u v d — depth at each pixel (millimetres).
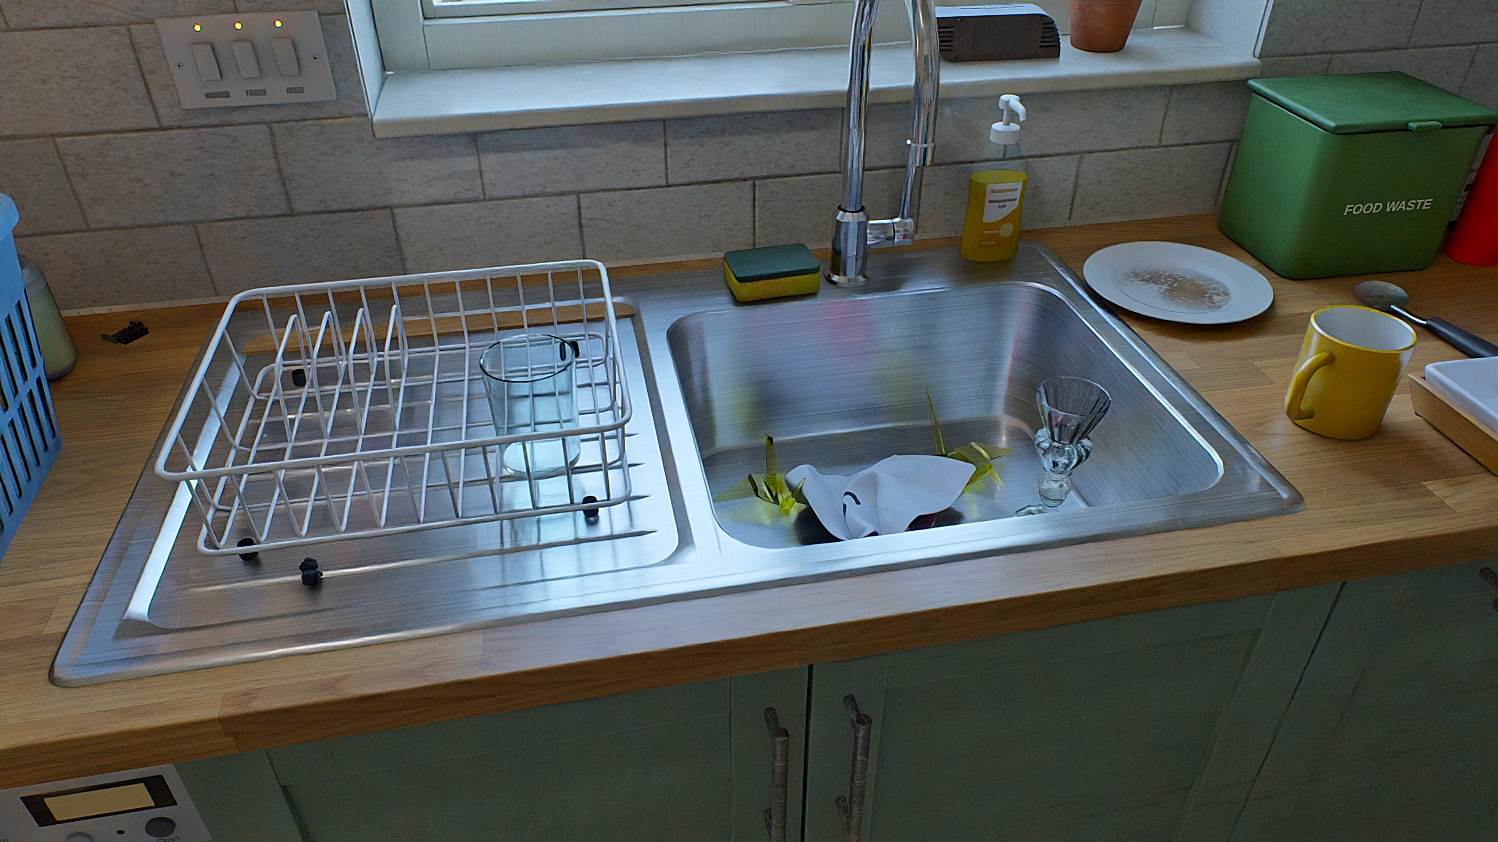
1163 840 1033
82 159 1016
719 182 1158
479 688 686
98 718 655
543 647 703
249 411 916
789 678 772
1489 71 1272
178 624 728
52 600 743
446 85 1123
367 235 1114
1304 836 1086
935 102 851
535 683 694
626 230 1169
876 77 1139
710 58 1205
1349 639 885
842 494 1088
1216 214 1299
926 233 1245
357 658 696
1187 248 1186
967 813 936
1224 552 778
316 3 978
